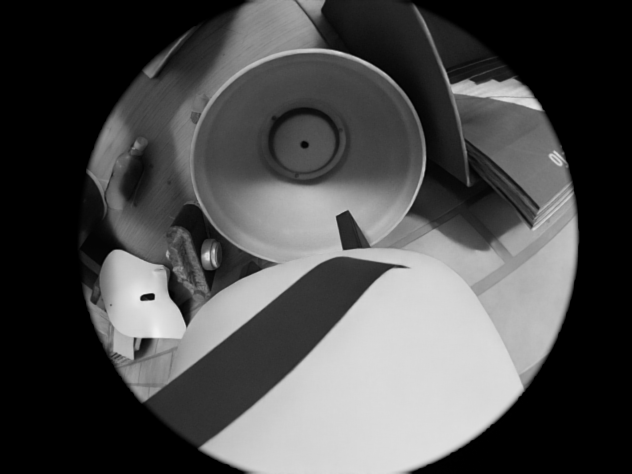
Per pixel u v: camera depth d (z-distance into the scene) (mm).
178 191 215
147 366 310
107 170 163
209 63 134
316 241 198
